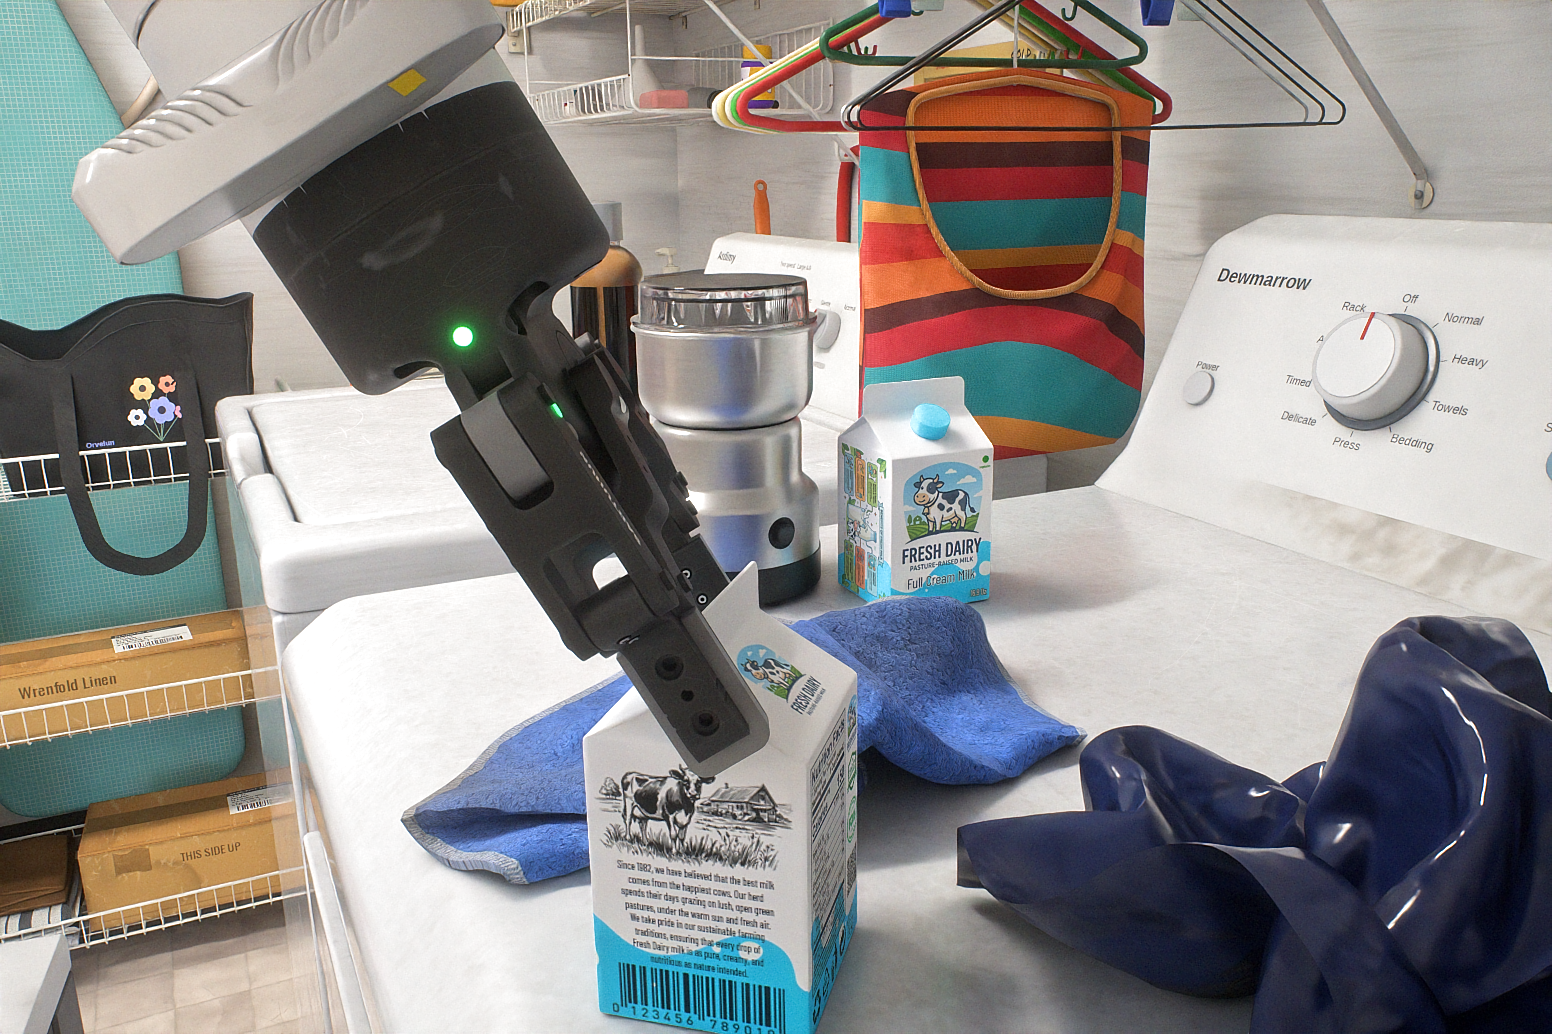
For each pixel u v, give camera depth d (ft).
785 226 6.551
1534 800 0.987
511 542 0.872
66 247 6.227
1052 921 1.061
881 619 1.731
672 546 1.230
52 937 1.640
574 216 0.992
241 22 0.893
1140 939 1.061
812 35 5.985
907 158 3.021
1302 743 1.648
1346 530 2.393
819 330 4.323
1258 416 2.683
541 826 1.398
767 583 2.156
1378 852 1.120
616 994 1.131
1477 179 3.115
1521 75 2.983
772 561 2.153
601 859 1.097
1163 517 2.692
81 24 6.283
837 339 4.315
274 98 0.785
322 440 3.926
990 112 3.141
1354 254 2.605
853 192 5.875
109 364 5.544
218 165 0.792
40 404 5.438
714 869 1.068
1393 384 2.361
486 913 1.310
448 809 1.415
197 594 6.918
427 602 2.244
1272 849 0.961
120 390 5.559
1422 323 2.410
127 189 0.795
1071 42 3.455
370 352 0.963
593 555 0.994
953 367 3.099
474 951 1.263
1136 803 1.228
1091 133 3.287
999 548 2.497
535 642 2.046
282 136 0.790
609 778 1.073
